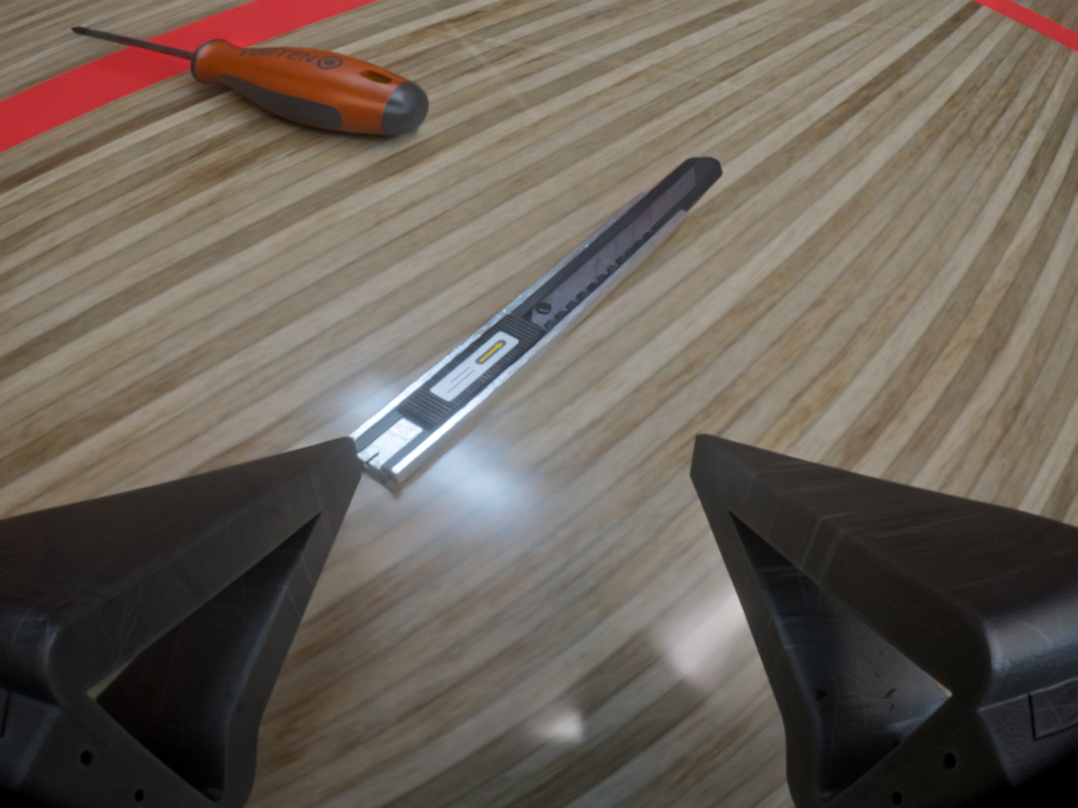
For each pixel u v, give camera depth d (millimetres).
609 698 107
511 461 148
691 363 169
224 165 211
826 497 75
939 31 315
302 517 91
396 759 94
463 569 128
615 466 148
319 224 196
